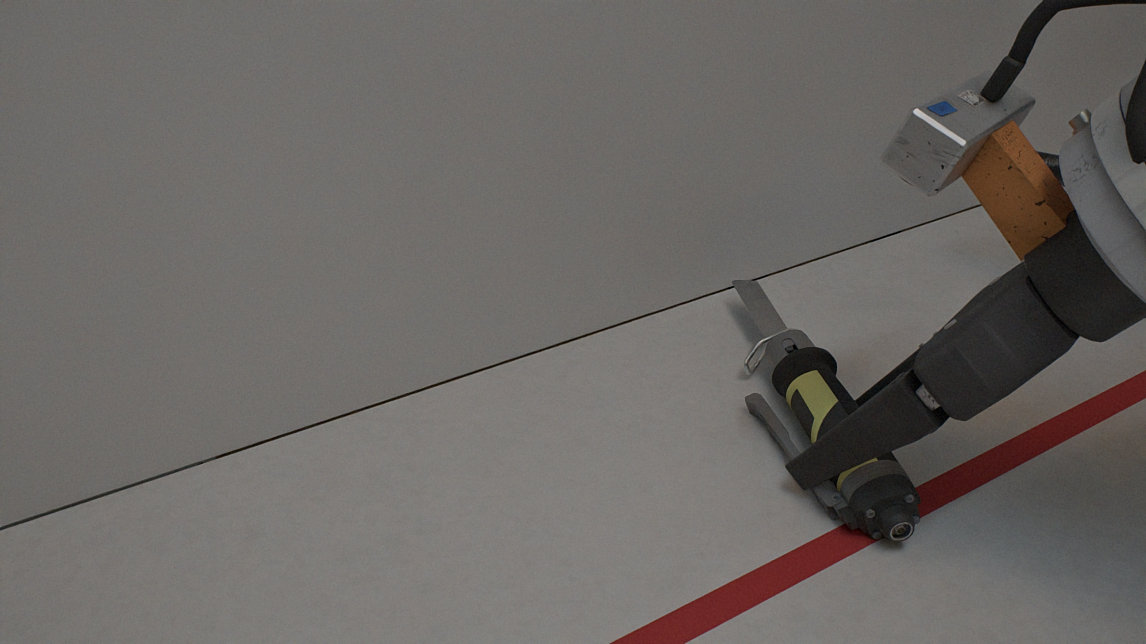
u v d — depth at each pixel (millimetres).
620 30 552
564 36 535
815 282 687
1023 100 435
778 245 691
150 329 474
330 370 536
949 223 773
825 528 470
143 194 448
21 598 432
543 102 543
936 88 718
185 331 483
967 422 544
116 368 472
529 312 594
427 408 557
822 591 435
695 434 535
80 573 446
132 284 461
